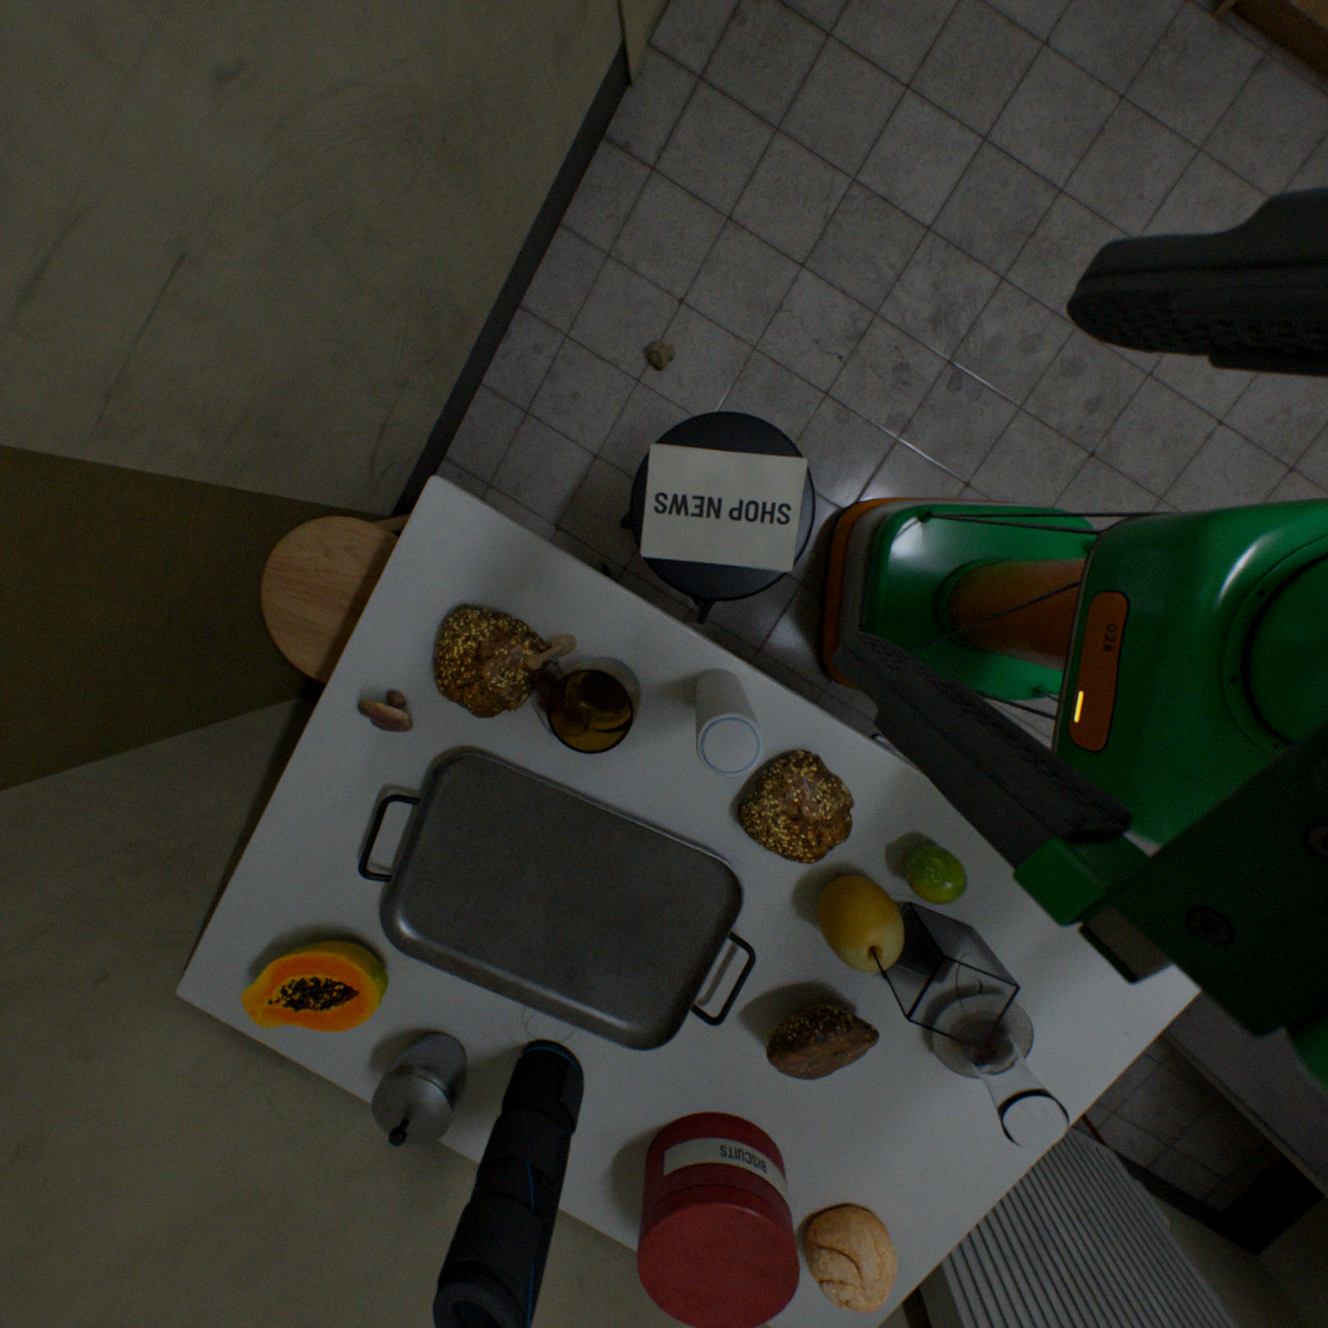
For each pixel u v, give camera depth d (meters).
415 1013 0.573
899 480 1.148
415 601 0.496
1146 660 0.413
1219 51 0.988
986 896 0.512
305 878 0.553
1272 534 0.365
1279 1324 1.138
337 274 0.712
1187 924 0.068
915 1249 0.587
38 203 0.436
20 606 0.589
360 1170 0.553
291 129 0.569
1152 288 0.092
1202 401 1.088
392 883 0.524
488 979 0.545
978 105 1.024
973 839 0.503
